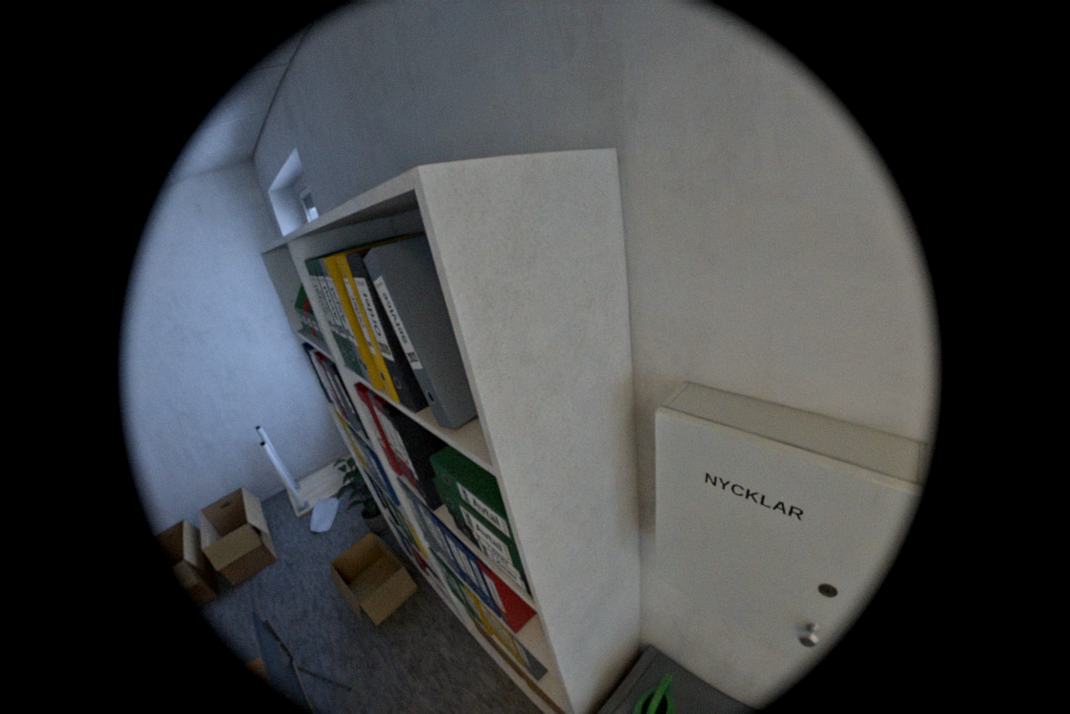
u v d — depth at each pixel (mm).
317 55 1013
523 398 472
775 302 432
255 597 2075
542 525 564
